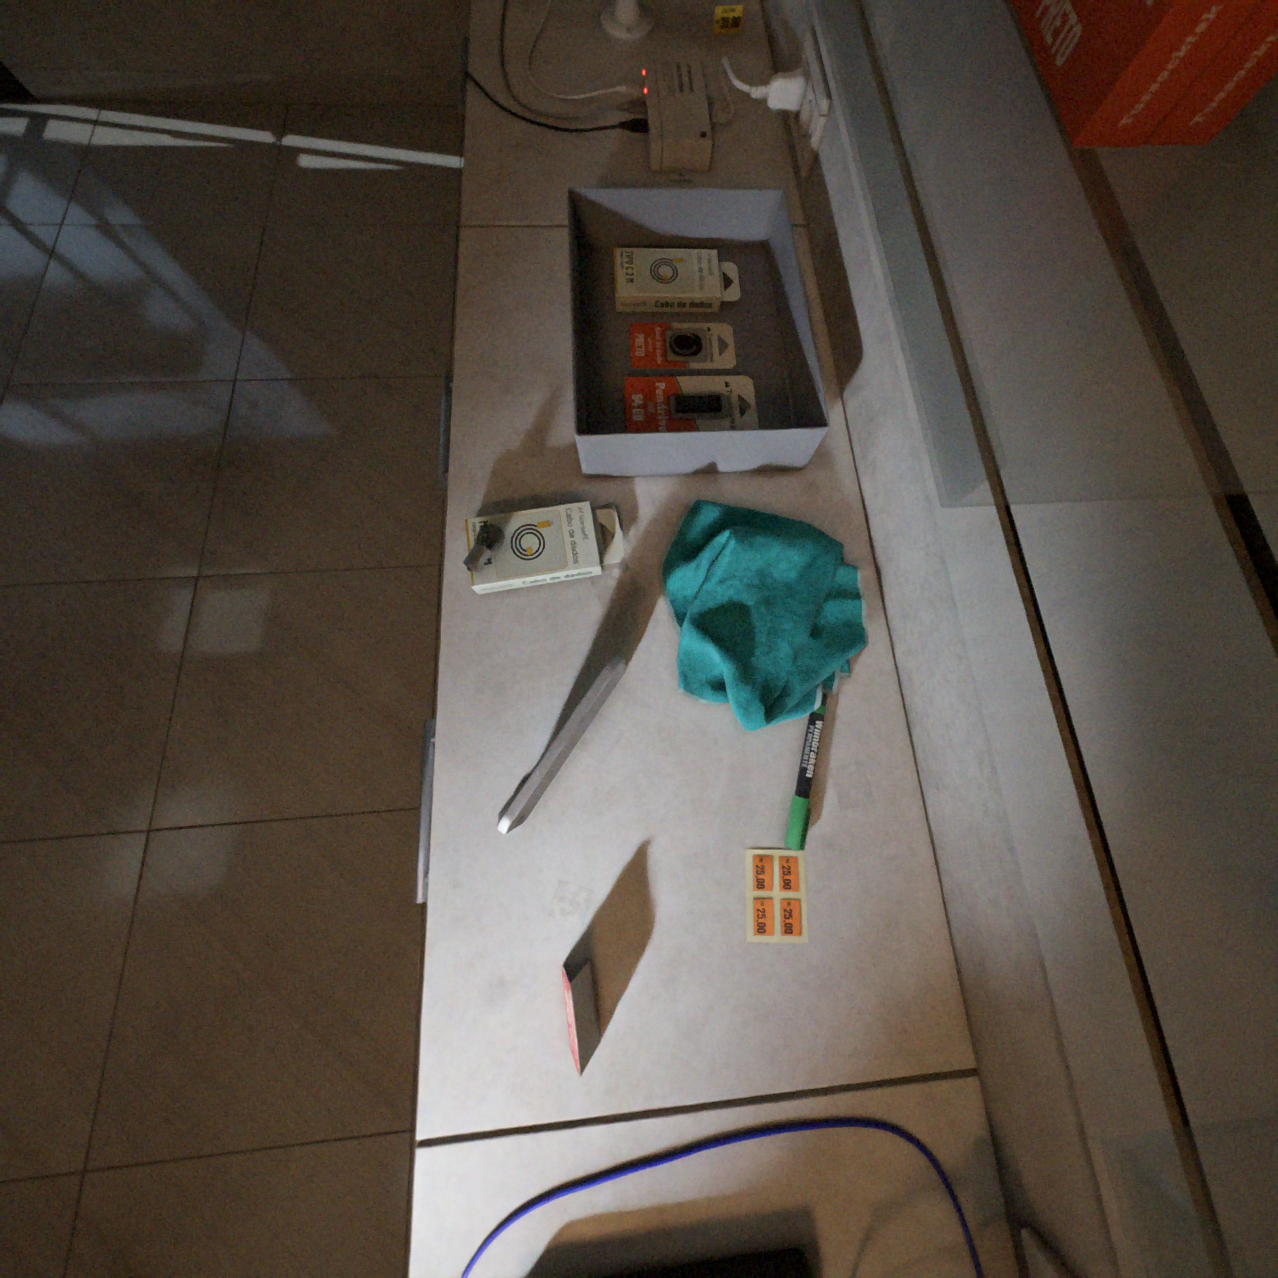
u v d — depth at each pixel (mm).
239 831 1075
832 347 545
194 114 1649
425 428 1371
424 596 1240
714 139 625
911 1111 358
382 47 1570
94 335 1396
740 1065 360
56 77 1581
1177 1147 215
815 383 454
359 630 1208
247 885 1048
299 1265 890
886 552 458
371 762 1127
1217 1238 212
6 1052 950
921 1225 340
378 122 1685
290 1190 917
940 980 381
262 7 1469
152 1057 960
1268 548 182
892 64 376
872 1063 364
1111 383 224
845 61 447
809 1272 317
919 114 348
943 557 376
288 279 1485
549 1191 334
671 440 431
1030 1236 318
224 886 1045
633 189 499
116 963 998
